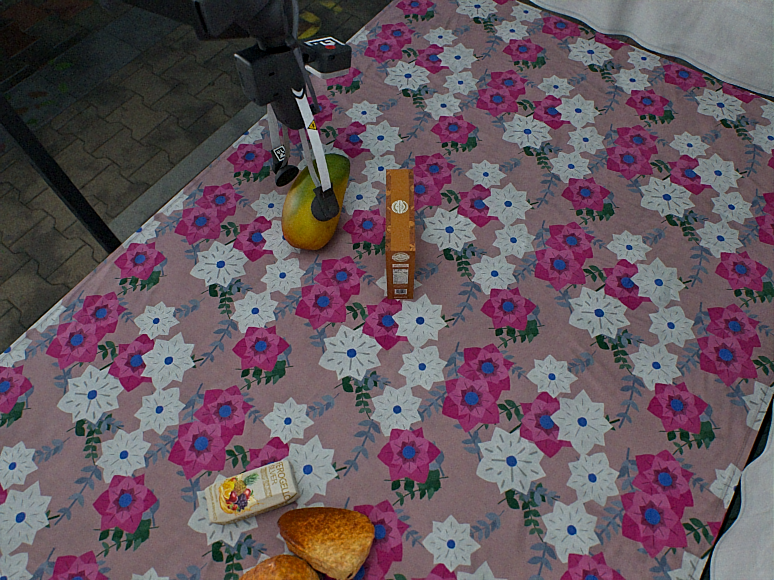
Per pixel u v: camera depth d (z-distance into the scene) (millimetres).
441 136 925
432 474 661
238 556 623
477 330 751
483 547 621
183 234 842
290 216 763
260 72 585
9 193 1855
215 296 788
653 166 882
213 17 454
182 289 795
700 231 819
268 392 716
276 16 534
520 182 873
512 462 665
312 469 668
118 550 629
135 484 664
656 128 922
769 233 814
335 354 740
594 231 824
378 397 709
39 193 1854
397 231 679
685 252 802
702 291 771
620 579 601
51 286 1673
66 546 632
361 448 678
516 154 902
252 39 2210
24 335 766
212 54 2173
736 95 955
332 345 746
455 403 703
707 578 1144
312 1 2323
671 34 976
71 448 687
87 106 2051
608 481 651
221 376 729
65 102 2064
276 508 647
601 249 809
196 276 805
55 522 645
